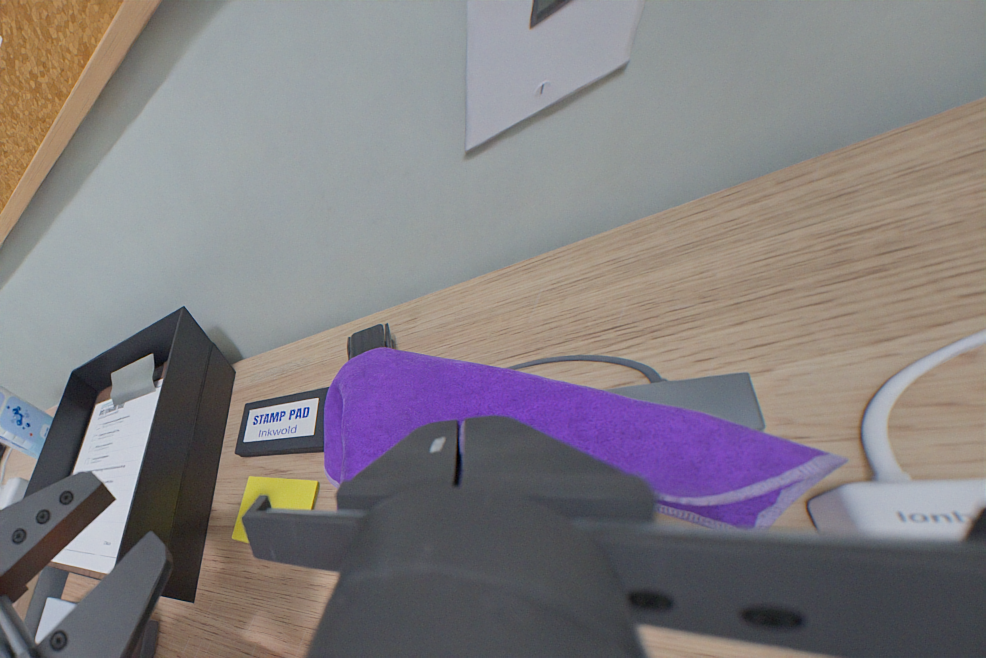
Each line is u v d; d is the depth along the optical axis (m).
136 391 0.466
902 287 0.157
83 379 0.555
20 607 0.503
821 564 0.058
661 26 0.175
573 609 0.057
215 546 0.364
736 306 0.188
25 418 0.550
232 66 0.223
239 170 0.275
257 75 0.224
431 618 0.059
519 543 0.068
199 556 0.365
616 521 0.079
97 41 0.219
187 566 0.347
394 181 0.259
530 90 0.201
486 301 0.277
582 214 0.252
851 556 0.056
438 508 0.083
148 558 0.139
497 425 0.135
